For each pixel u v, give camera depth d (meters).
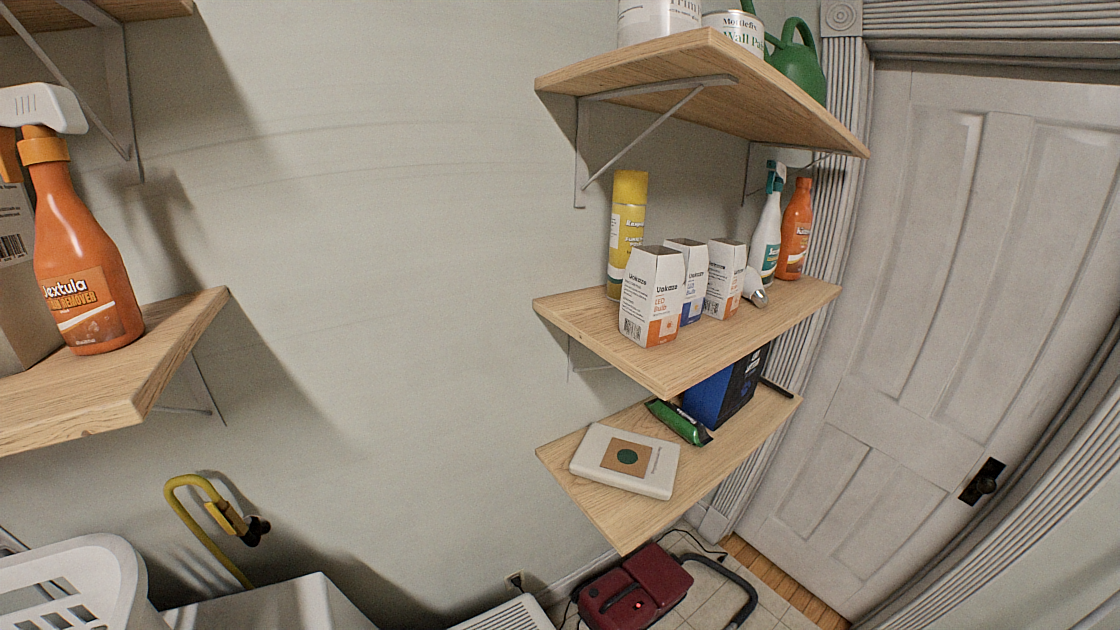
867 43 0.564
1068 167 0.312
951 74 0.467
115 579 0.155
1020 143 0.385
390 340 0.473
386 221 0.414
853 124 0.657
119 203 0.207
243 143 0.278
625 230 0.531
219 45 0.216
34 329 0.125
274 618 0.315
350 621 0.411
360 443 0.496
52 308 0.123
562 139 0.508
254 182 0.302
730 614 1.048
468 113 0.417
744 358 0.712
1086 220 0.304
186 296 0.277
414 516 0.612
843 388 0.938
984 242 0.514
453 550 0.715
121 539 0.163
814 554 1.049
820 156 0.766
